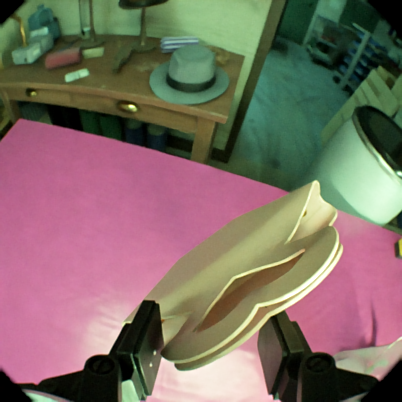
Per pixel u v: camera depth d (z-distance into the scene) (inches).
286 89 96.83
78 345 17.10
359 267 25.17
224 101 29.30
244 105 49.13
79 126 56.52
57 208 24.12
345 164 30.12
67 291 19.75
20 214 22.80
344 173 30.54
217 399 16.07
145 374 2.57
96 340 17.81
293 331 2.70
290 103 90.49
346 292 23.22
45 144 28.58
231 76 33.36
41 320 17.44
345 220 28.75
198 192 27.78
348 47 126.06
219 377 17.46
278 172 68.37
